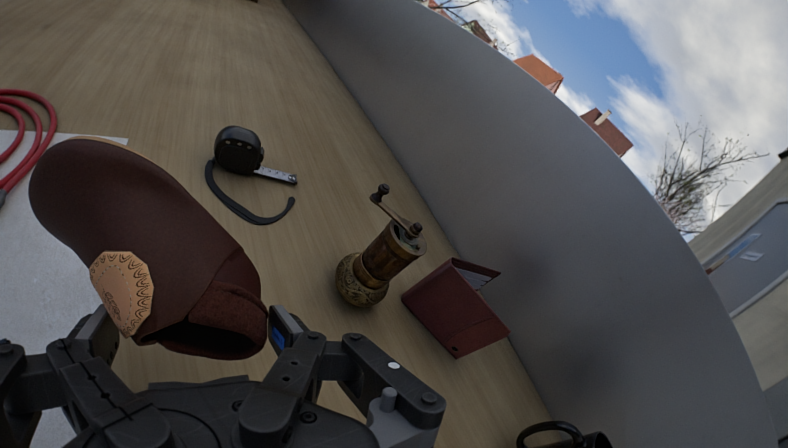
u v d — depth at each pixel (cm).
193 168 25.1
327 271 28.7
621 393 28.4
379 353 10.2
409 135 57.8
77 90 18.5
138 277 7.4
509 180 42.5
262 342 11.7
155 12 38.2
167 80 29.7
